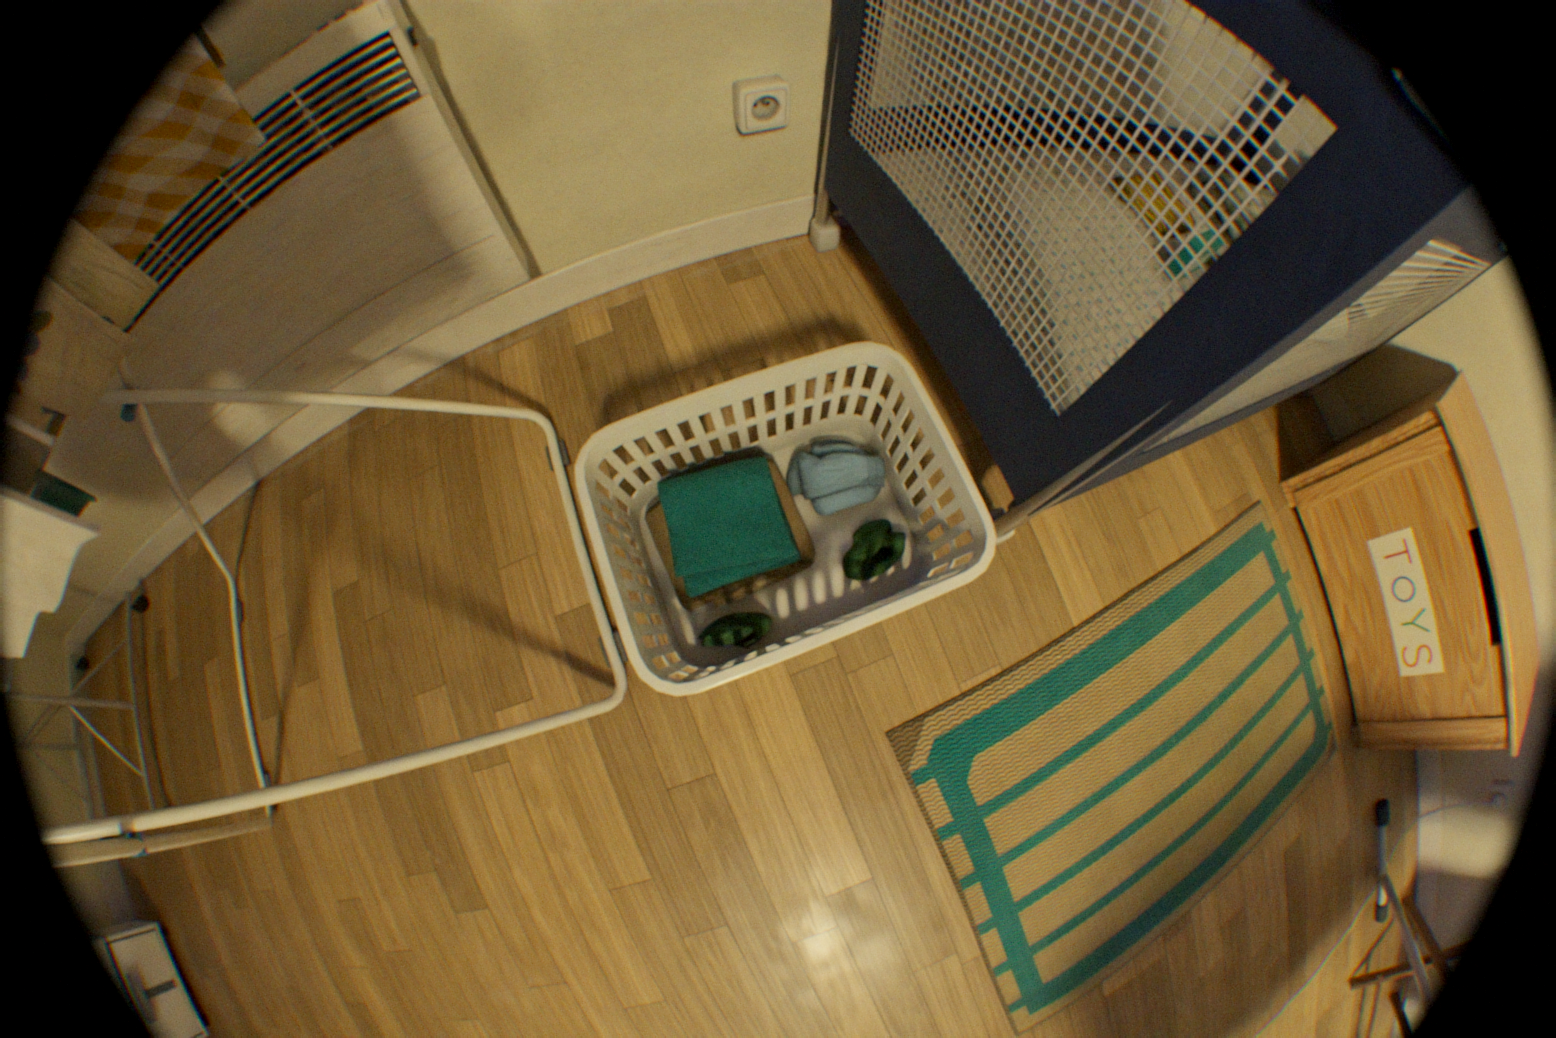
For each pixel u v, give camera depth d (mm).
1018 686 659
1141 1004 535
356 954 524
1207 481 747
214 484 624
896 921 588
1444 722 385
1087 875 595
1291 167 576
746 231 777
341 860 566
